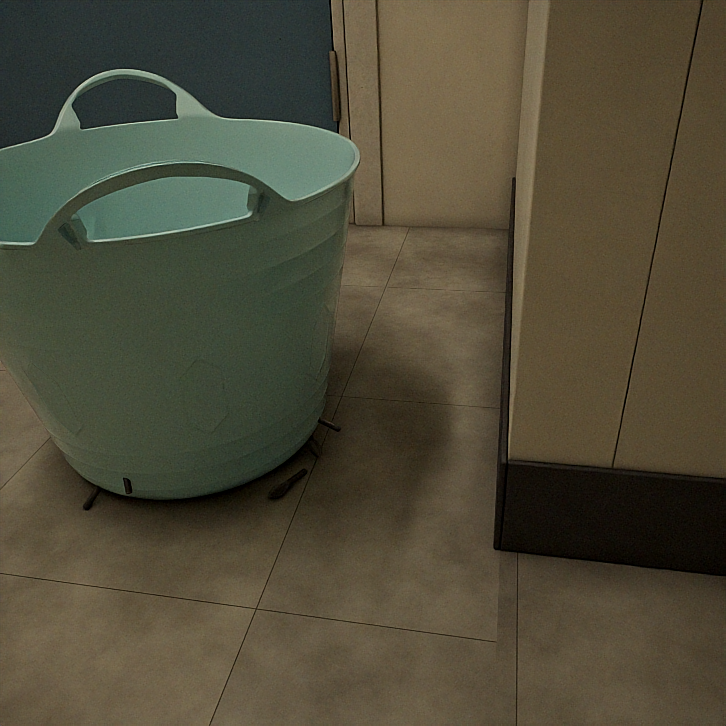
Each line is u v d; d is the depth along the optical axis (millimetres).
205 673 491
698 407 477
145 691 481
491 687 473
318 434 731
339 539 598
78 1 1187
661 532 535
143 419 558
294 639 513
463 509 624
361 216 1278
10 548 605
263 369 573
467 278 1062
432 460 686
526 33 1065
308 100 1201
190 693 478
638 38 367
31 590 563
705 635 501
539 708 458
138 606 545
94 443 588
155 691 480
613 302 448
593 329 461
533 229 433
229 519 625
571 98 389
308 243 538
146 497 633
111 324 491
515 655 493
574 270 442
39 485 677
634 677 475
